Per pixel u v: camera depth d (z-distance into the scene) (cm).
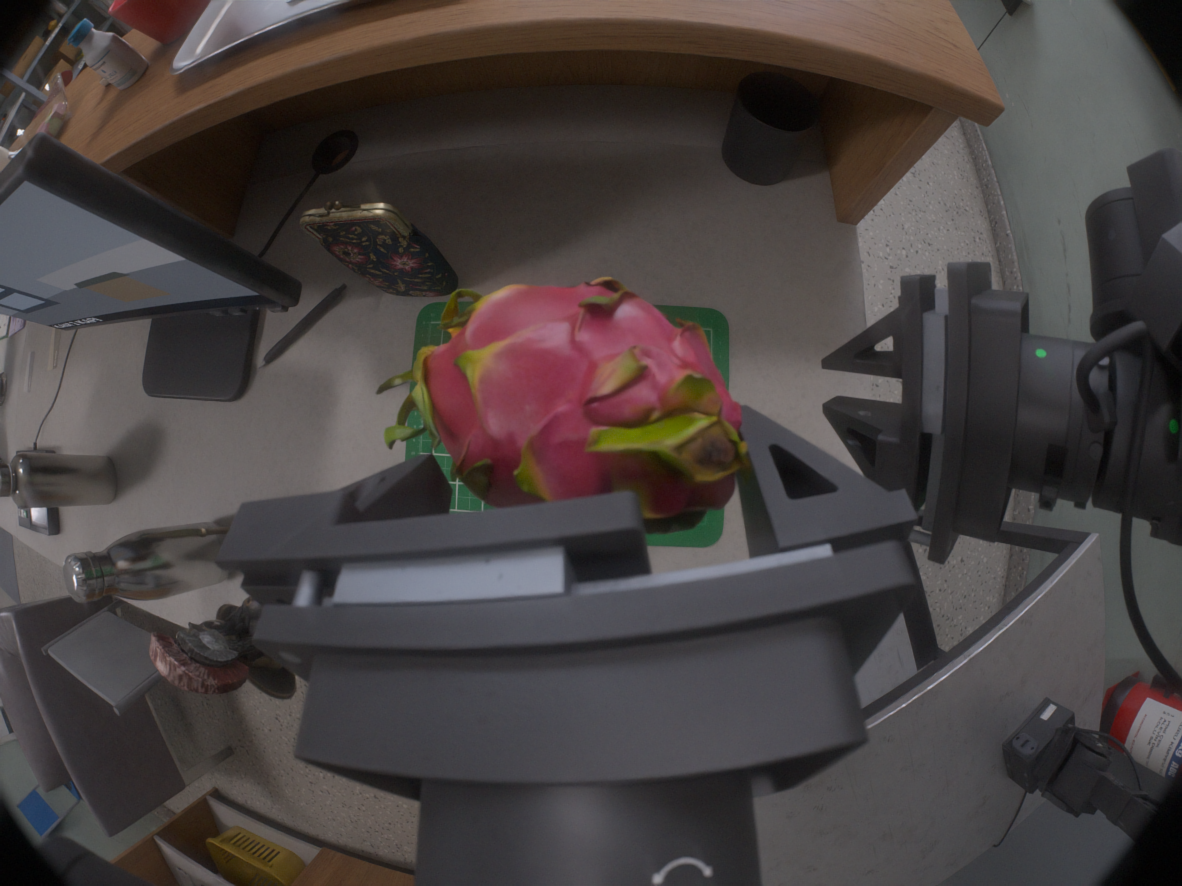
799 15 20.7
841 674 5.3
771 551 9.8
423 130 48.4
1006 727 39.5
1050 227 87.1
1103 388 9.0
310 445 47.2
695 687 5.6
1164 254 5.3
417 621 6.6
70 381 51.7
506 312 13.1
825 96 42.1
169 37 23.9
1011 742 38.2
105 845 75.2
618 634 6.0
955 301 11.9
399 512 11.1
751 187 45.5
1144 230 6.8
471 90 48.1
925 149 28.8
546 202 46.8
